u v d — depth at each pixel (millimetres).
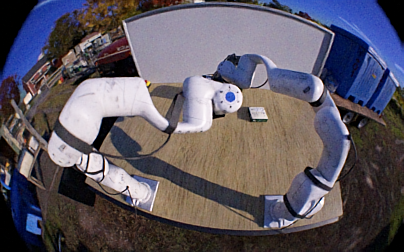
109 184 386
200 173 728
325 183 253
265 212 561
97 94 179
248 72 445
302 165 709
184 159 785
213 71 1158
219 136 878
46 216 734
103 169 329
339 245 637
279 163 735
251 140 848
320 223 460
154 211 594
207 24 805
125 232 1046
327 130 228
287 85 316
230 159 774
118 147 847
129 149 835
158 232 1090
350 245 523
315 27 573
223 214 585
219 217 577
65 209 1017
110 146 853
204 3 649
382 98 959
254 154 785
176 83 1303
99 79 189
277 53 886
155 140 876
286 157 755
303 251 799
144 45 982
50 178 1279
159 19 778
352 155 1416
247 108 1034
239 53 971
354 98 1412
